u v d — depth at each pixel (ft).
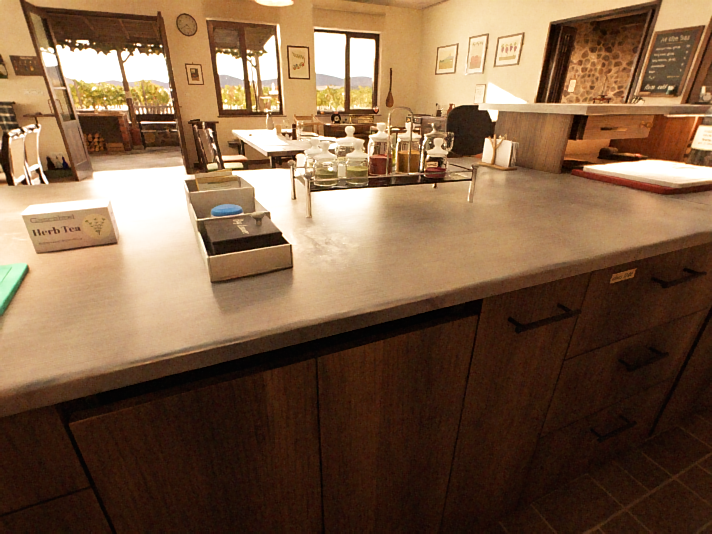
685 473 4.188
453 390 2.272
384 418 2.104
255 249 1.909
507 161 4.885
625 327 2.881
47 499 1.447
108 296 1.735
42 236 2.172
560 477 3.574
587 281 2.403
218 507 1.845
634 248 2.371
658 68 12.749
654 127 6.029
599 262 2.255
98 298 1.717
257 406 1.691
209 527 1.875
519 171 4.875
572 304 2.438
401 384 2.047
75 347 1.381
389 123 2.820
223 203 2.550
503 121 5.443
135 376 1.325
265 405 1.708
